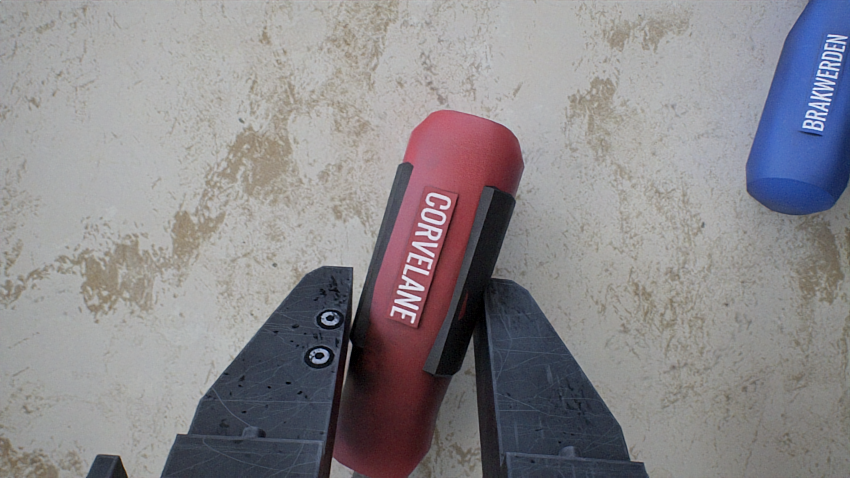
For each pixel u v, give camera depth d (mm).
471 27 233
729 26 245
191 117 219
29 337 209
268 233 220
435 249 185
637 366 234
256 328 218
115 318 213
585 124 236
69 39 216
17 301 210
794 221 244
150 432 212
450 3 232
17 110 212
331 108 225
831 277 245
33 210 212
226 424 151
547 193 233
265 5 224
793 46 229
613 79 238
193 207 218
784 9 248
